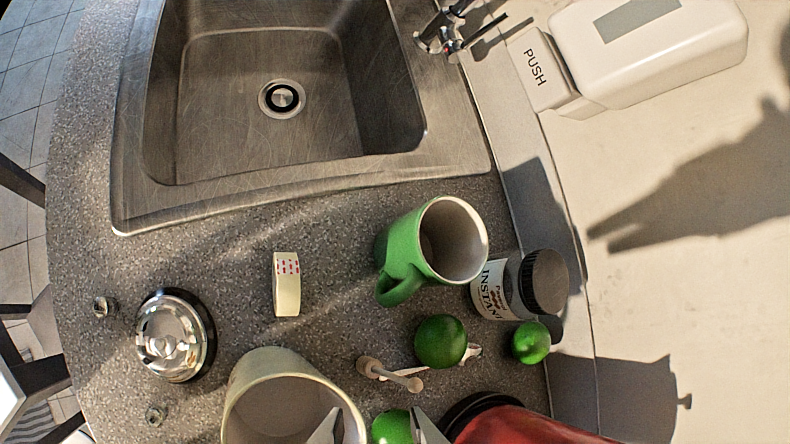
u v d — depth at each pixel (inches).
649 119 10.60
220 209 10.00
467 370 15.15
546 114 15.04
